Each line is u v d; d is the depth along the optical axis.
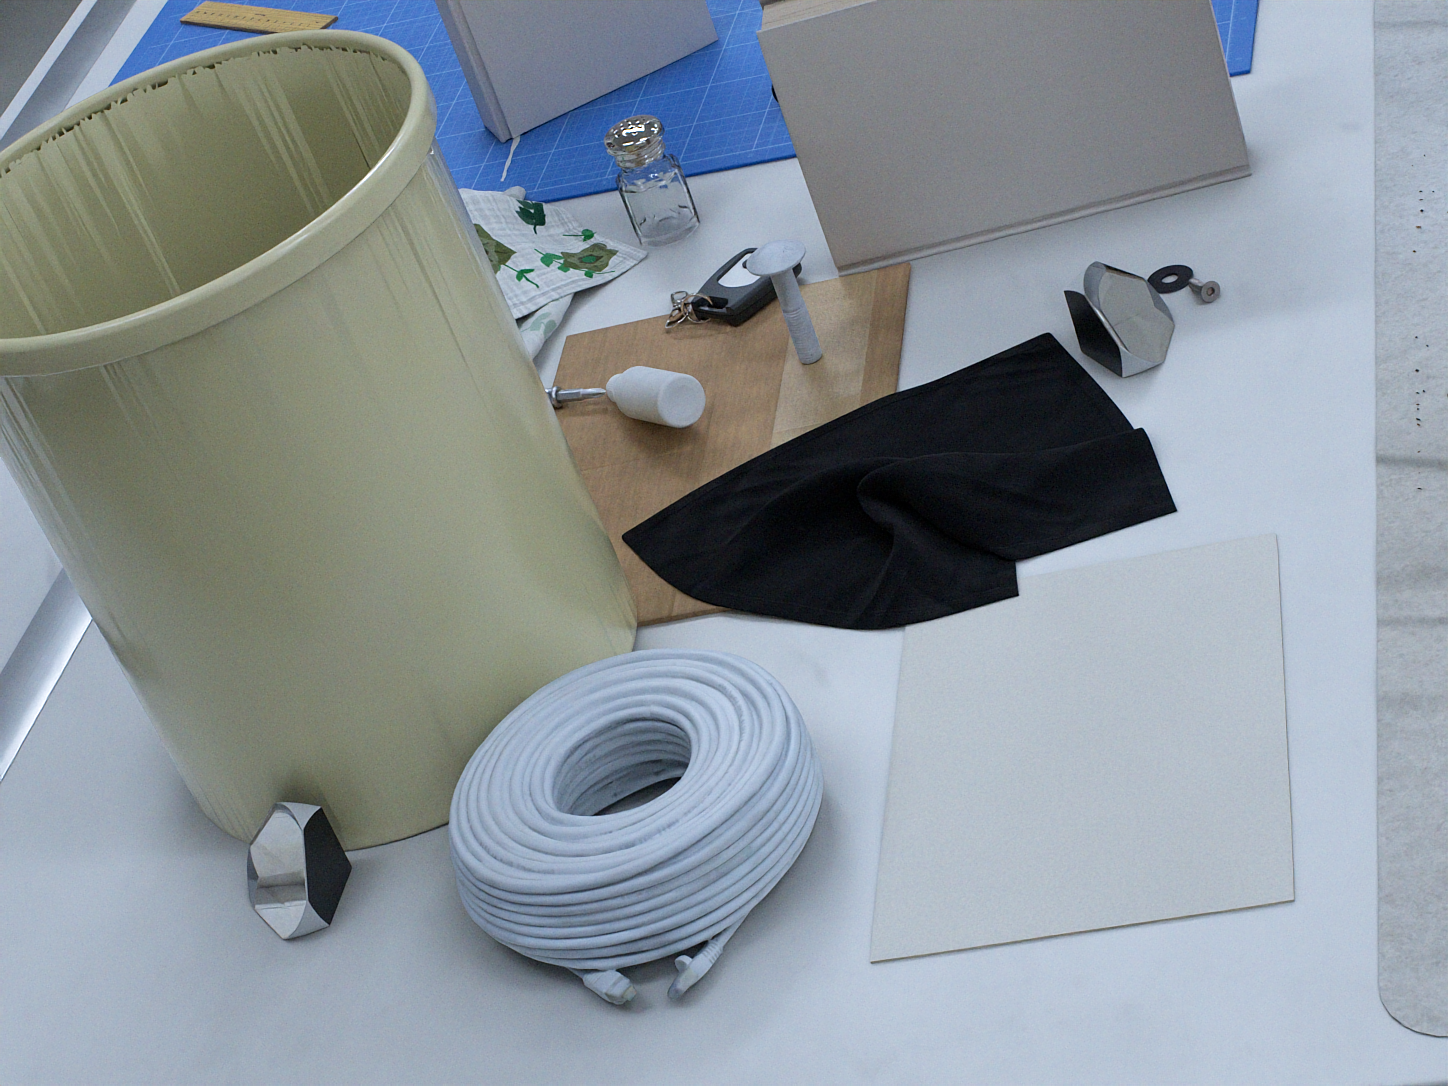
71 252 1.499
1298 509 1.436
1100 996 1.221
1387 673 1.320
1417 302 1.540
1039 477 1.503
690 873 1.290
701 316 1.746
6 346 1.295
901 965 1.272
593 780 1.398
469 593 1.401
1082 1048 1.201
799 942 1.303
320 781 1.430
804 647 1.472
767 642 1.485
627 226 1.879
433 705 1.414
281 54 1.471
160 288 1.535
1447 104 1.685
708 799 1.310
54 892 1.506
